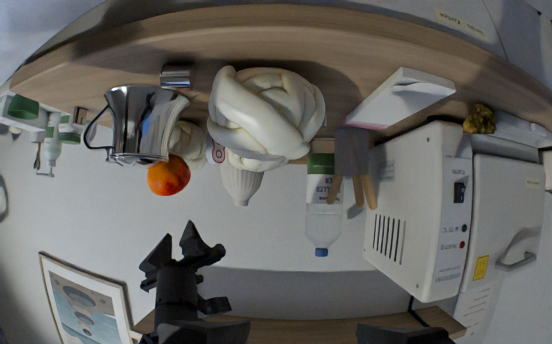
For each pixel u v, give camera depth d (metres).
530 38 0.166
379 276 0.655
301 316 0.661
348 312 0.654
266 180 0.688
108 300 0.686
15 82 0.189
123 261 0.700
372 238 0.513
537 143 0.292
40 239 0.729
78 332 0.687
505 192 0.277
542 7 0.055
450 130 0.286
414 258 0.326
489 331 0.581
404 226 0.377
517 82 0.153
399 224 0.399
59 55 0.182
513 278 0.551
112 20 0.196
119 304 0.683
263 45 0.194
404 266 0.353
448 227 0.279
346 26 0.165
